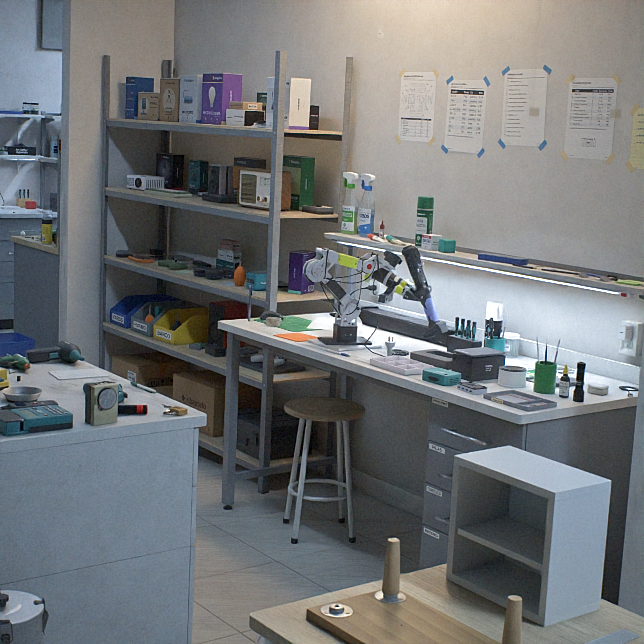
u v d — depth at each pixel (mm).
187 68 6298
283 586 4197
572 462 3708
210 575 4265
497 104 4504
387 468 5164
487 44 4527
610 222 4108
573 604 2164
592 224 4172
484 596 2243
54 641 2933
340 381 5395
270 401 5150
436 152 4792
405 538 4739
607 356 4155
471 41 4595
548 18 4276
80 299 6309
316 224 5468
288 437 5331
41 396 3204
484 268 4336
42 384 3341
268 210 5264
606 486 2167
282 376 5256
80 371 3510
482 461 2254
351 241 4946
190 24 6247
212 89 5523
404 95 4925
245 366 5395
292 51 5536
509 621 1917
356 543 4662
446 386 3845
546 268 4204
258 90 5779
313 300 5523
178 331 5836
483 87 4557
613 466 3835
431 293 4867
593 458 3767
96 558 2967
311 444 5412
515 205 4462
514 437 3577
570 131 4225
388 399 5130
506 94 4463
